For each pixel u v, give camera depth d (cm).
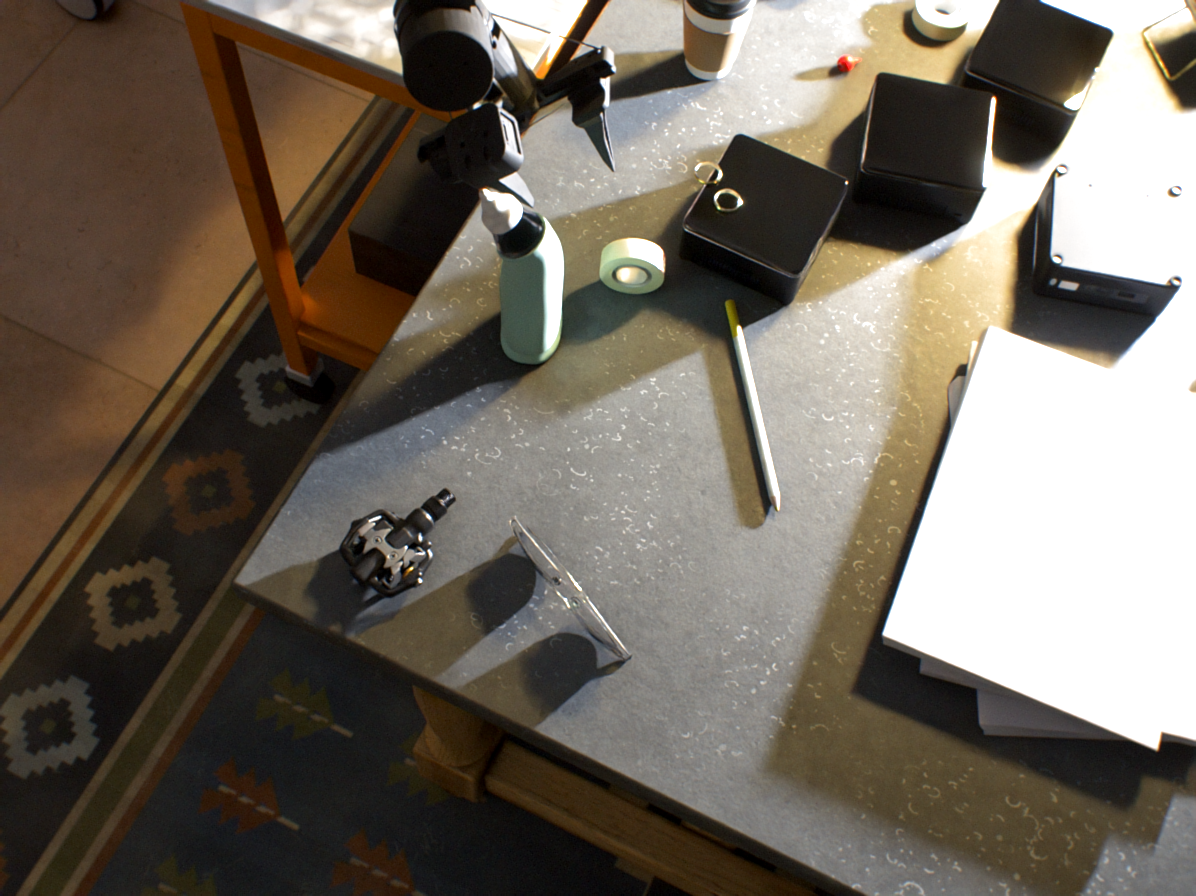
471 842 174.5
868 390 117.7
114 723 179.5
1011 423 113.5
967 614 105.7
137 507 193.4
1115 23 138.2
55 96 226.5
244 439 199.0
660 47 134.2
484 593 107.8
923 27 135.8
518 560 109.2
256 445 198.6
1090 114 132.7
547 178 126.4
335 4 131.3
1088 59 129.0
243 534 192.3
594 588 108.4
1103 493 110.9
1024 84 127.3
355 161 222.5
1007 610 105.9
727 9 123.0
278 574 107.8
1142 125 132.3
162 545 191.0
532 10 132.0
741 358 117.6
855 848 100.1
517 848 174.4
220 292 210.7
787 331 120.0
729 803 101.2
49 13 234.5
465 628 106.5
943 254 124.5
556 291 110.0
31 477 195.4
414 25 94.0
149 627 185.6
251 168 153.4
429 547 107.1
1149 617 106.2
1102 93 133.9
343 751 179.1
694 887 162.0
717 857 162.3
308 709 181.4
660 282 119.1
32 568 188.9
